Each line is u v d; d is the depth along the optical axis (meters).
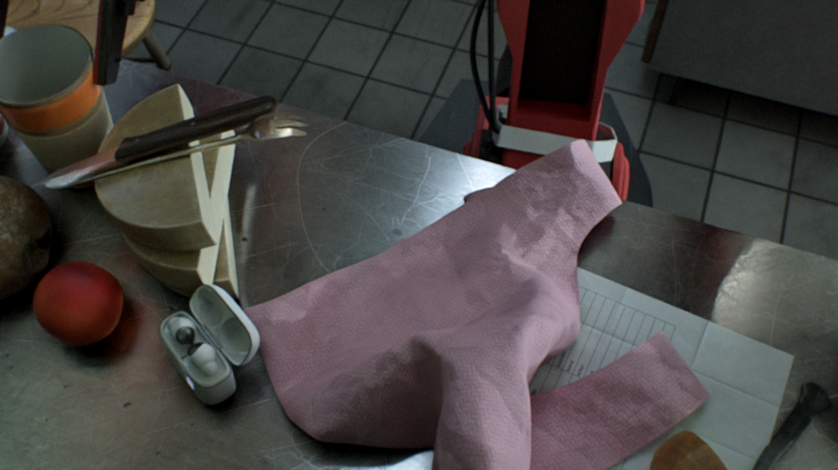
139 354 0.588
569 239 0.614
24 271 0.602
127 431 0.557
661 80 1.935
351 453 0.548
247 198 0.662
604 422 0.549
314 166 0.679
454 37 2.014
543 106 1.007
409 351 0.502
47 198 0.662
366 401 0.514
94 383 0.576
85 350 0.590
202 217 0.542
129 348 0.590
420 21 2.045
